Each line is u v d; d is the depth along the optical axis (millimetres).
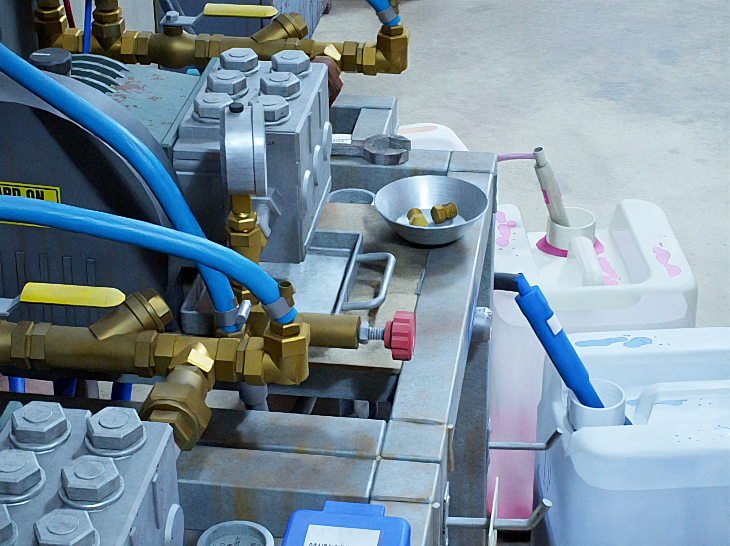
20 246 1222
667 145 3281
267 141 1241
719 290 2789
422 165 1590
